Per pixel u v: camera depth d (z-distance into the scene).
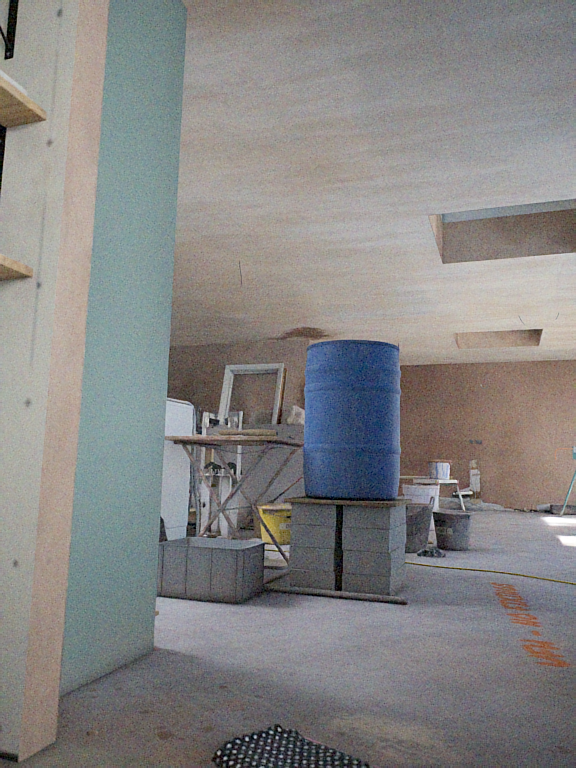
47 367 1.220
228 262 5.512
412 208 4.287
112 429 1.655
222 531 4.676
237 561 2.506
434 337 8.316
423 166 3.697
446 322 7.478
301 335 8.410
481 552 4.354
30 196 1.296
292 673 1.652
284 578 3.098
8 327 1.268
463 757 1.188
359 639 2.006
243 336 8.572
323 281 5.991
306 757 1.077
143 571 1.782
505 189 3.966
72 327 1.285
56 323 1.239
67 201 1.278
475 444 9.931
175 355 9.350
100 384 1.610
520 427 9.735
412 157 3.596
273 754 1.084
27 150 1.317
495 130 3.291
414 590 2.872
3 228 1.310
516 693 1.546
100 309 1.616
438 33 2.578
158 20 1.922
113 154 1.684
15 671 1.148
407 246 5.008
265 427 8.220
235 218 4.539
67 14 1.331
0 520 1.208
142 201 1.816
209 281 6.088
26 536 1.182
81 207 1.320
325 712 1.391
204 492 4.784
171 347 9.393
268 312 7.227
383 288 6.166
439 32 2.572
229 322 7.773
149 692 1.486
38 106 1.287
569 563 3.914
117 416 1.677
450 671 1.704
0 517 1.209
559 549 4.661
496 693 1.542
